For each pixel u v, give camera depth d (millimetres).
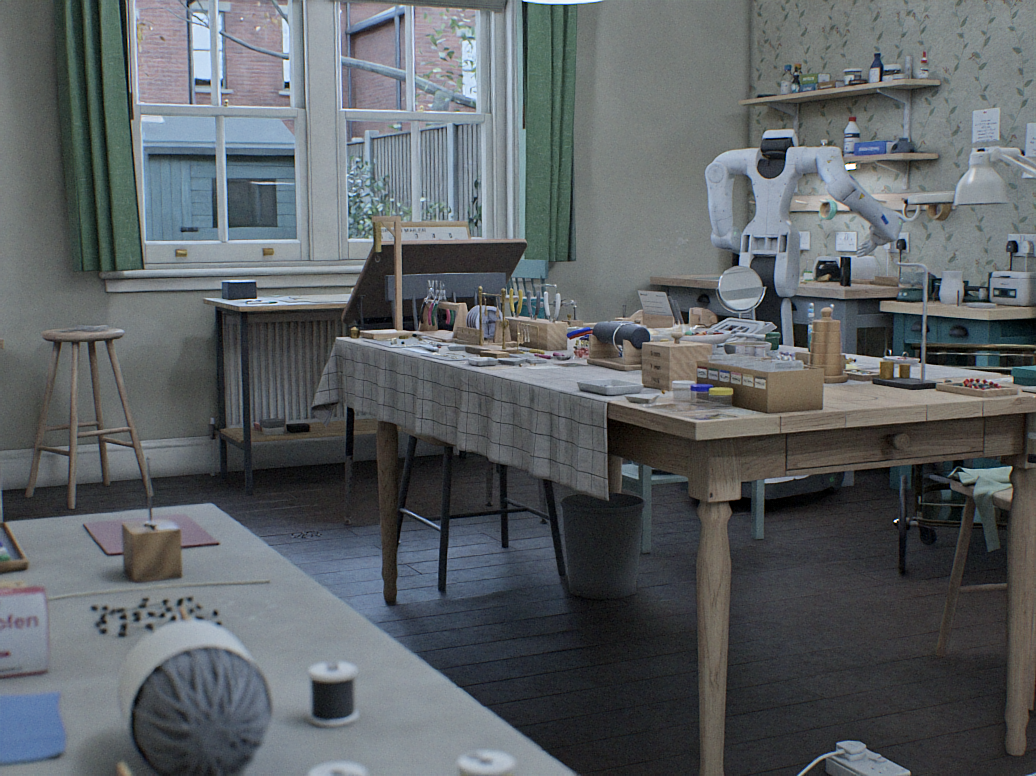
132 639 1130
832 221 6634
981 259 5783
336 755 883
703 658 2554
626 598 4115
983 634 3741
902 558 4278
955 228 5907
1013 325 5314
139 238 5802
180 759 792
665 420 2463
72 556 1410
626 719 3124
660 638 3722
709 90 7075
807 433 2579
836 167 5216
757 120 7125
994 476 3370
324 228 6381
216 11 6152
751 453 2531
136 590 1279
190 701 795
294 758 879
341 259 6447
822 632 3767
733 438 2501
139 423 6045
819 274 6337
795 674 3424
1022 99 5536
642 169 6959
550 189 6558
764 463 2545
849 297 5651
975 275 5819
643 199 6979
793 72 6838
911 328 5549
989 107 5696
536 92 6491
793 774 2812
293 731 925
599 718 3132
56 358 5598
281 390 6206
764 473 2547
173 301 6053
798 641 3688
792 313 6026
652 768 2846
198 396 6141
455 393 3306
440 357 3453
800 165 5480
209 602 1238
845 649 3618
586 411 2713
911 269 6164
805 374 2494
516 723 3103
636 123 6918
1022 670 2877
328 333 6262
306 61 6266
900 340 5639
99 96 5673
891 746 2957
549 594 4162
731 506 5407
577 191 6820
